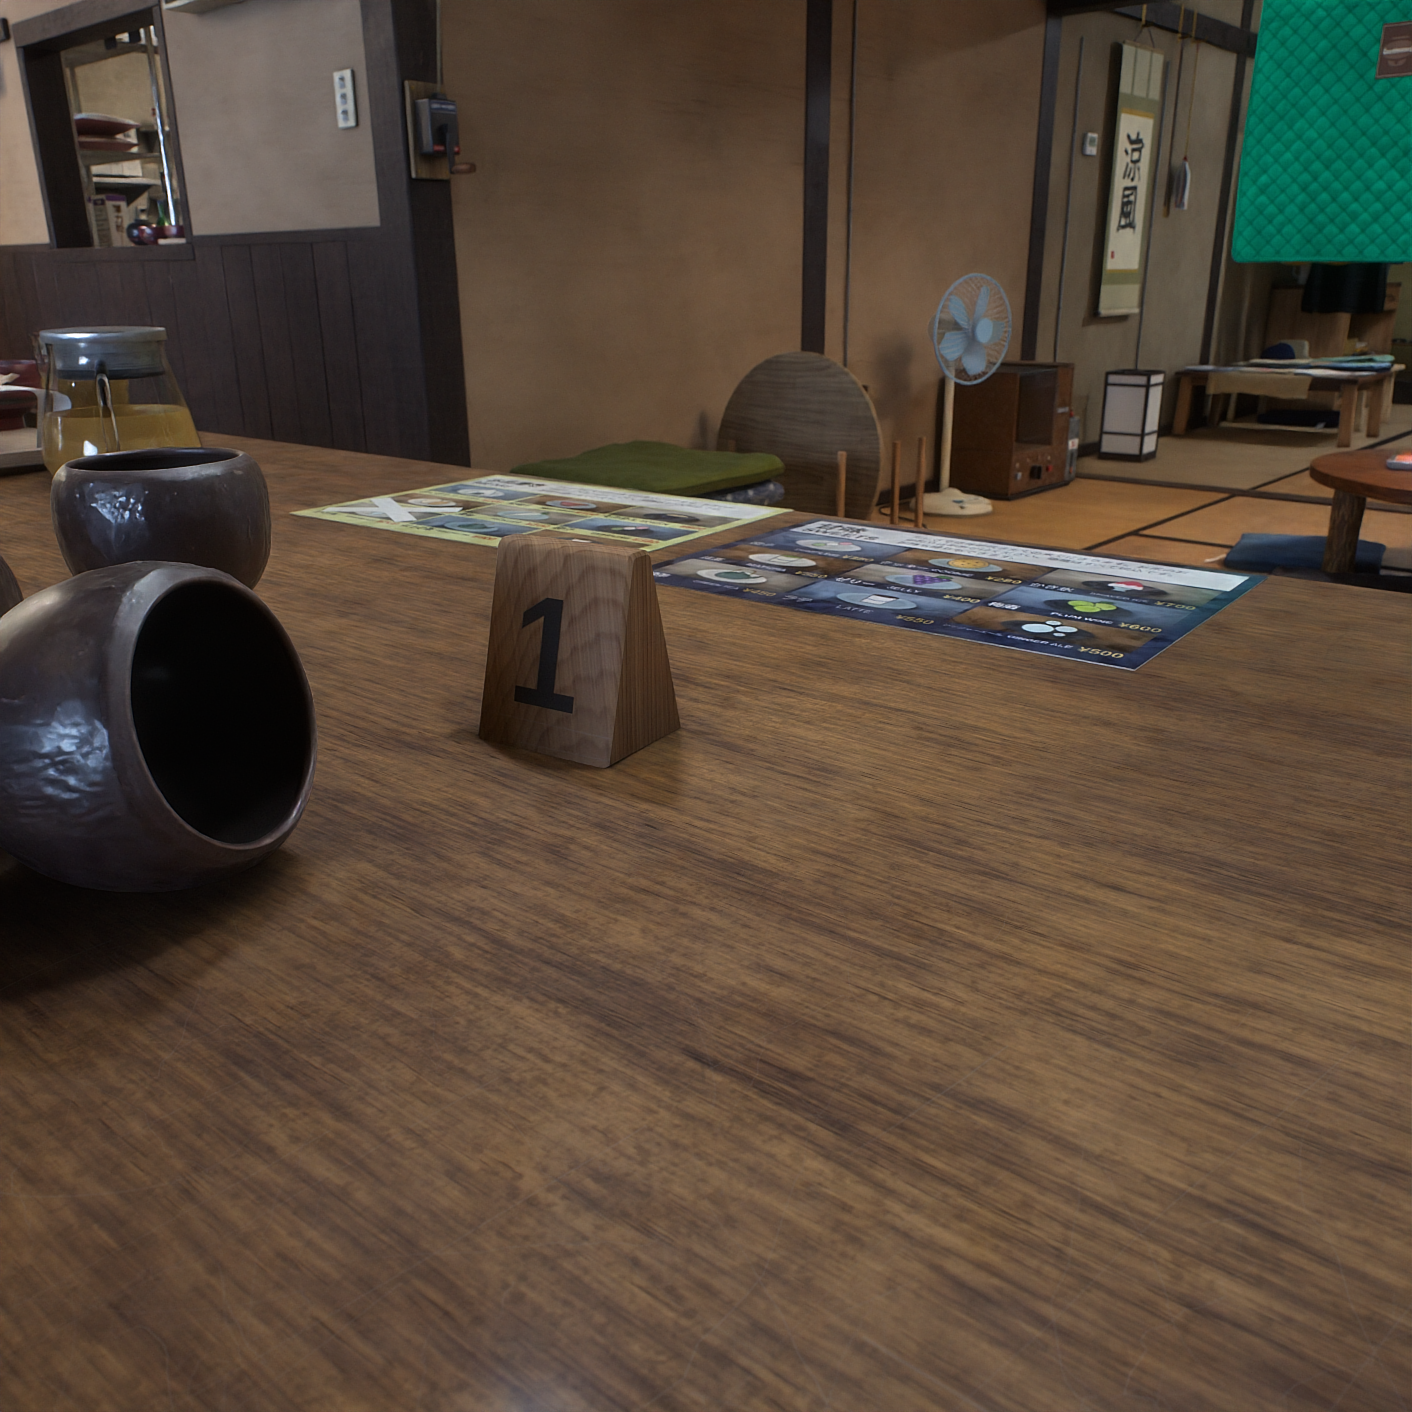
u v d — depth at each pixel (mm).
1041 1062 267
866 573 696
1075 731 458
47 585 687
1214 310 6513
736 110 3563
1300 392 5855
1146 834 374
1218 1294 206
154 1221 224
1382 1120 248
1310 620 599
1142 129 5371
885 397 4440
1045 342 5233
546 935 320
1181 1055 269
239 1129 248
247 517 542
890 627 593
